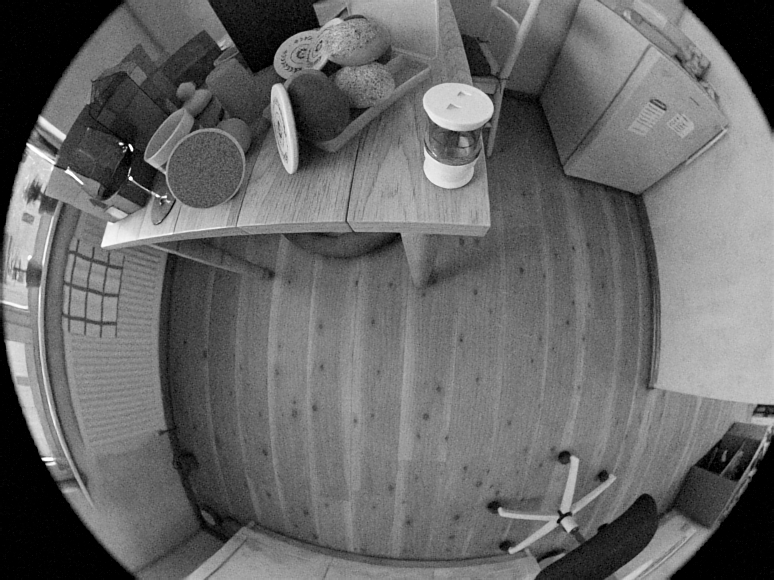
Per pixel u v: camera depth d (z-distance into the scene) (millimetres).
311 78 157
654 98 338
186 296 1033
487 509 740
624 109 461
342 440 877
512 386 870
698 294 538
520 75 924
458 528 759
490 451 829
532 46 707
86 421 272
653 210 825
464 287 946
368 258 990
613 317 874
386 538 768
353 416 892
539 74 877
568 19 456
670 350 686
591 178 920
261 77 290
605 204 960
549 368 868
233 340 975
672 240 707
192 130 187
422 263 552
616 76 408
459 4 559
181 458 788
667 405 744
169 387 958
